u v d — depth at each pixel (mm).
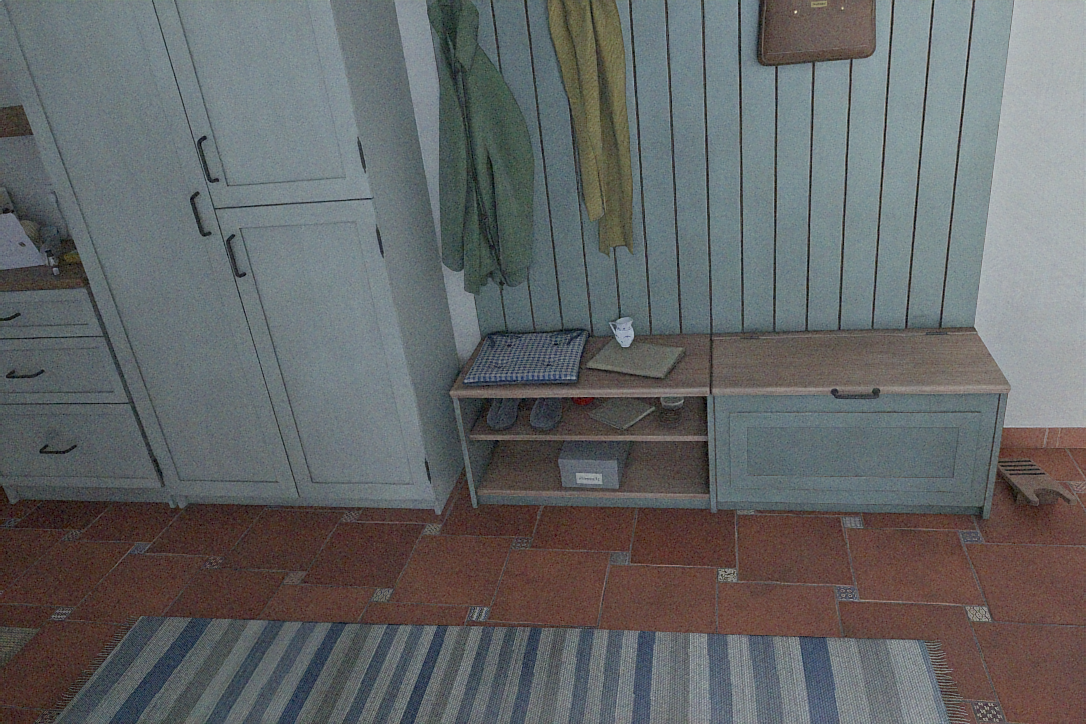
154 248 2521
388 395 2603
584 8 2257
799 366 2478
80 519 3033
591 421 2709
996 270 2522
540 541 2613
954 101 2307
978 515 2485
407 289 2548
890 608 2194
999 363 2651
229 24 2165
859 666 2029
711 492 2604
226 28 2171
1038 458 2701
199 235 2470
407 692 2119
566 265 2748
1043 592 2182
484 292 2850
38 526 3023
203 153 2300
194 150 2340
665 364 2549
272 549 2736
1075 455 2694
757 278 2644
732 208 2558
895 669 2009
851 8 2158
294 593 2524
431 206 2777
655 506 2694
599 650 2171
